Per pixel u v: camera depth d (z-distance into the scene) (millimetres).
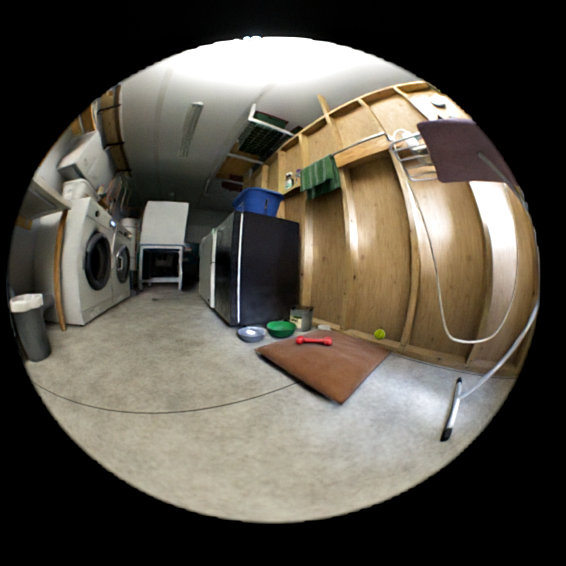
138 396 285
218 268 1254
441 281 507
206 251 1712
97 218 679
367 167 774
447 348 429
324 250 1181
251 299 1059
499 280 201
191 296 2211
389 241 753
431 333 529
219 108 1033
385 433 191
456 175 211
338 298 1077
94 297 757
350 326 967
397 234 706
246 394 425
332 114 786
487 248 233
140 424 179
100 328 638
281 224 1135
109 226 932
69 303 477
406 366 489
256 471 131
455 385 226
